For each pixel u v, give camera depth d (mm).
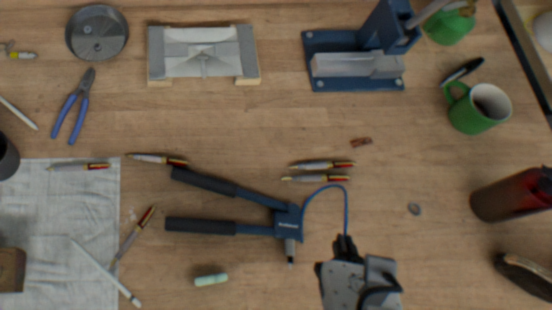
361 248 911
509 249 904
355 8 1190
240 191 951
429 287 875
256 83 1082
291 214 925
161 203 963
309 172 987
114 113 1064
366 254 643
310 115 1050
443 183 969
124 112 1065
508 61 1105
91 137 1037
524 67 1578
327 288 686
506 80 1081
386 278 612
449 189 962
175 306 870
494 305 858
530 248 903
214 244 921
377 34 1032
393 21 949
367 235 922
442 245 910
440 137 1017
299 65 1113
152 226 941
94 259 906
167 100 1077
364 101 1064
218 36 1122
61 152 1022
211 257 910
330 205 952
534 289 838
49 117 1063
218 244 921
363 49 1092
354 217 940
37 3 1192
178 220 922
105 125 1050
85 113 1057
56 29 1181
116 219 948
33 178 993
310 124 1039
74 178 991
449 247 908
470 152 999
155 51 1101
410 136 1020
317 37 1137
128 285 889
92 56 1126
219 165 999
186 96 1081
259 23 1175
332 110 1055
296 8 1195
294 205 934
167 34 1128
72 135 1027
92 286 888
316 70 1060
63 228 942
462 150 1002
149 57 1094
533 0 1189
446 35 1097
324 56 1061
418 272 888
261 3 1201
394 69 1044
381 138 1019
